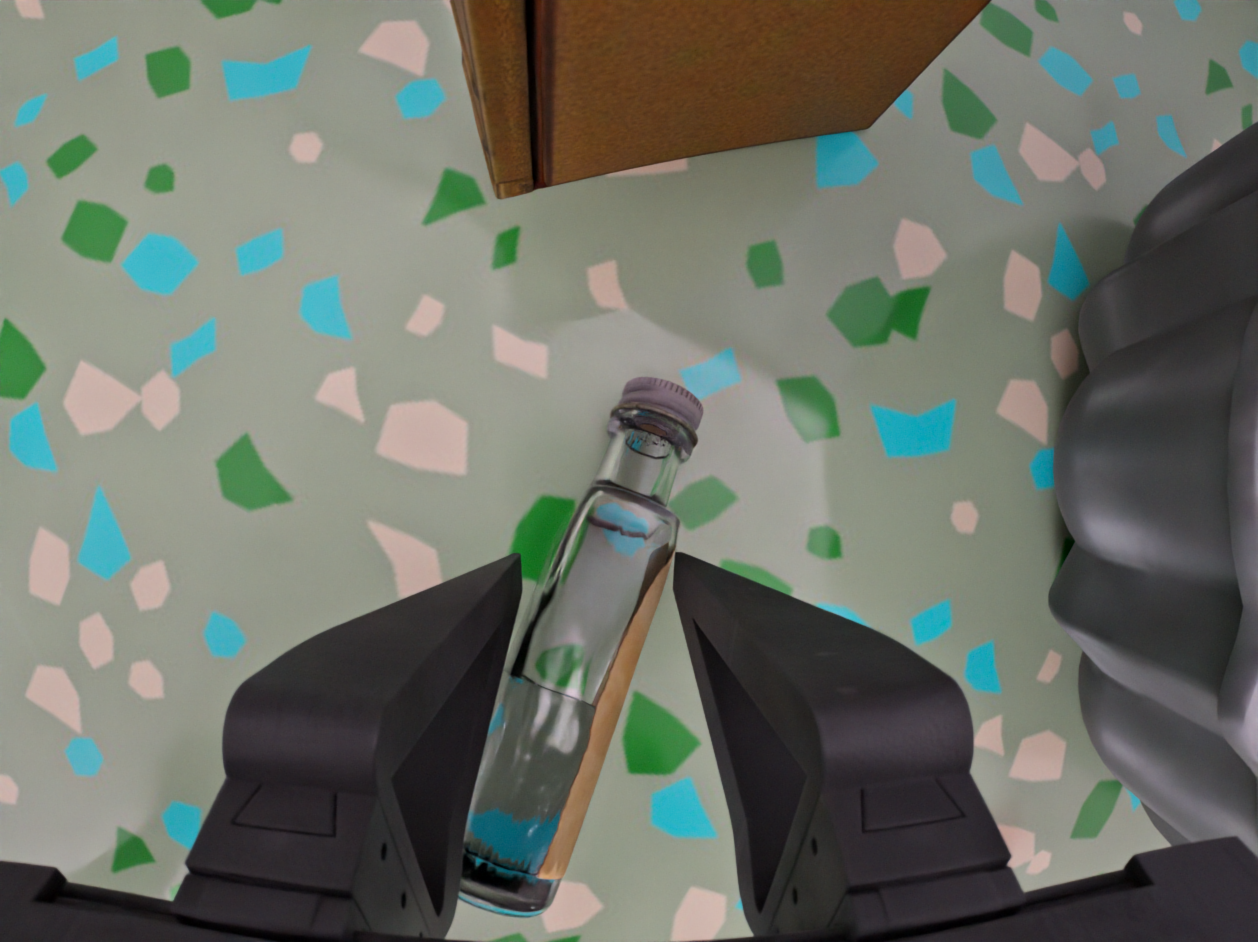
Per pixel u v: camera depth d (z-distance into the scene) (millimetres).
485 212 168
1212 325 105
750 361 174
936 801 64
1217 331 103
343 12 165
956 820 62
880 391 177
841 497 176
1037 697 181
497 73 111
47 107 156
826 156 178
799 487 174
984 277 182
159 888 155
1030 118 185
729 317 174
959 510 179
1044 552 182
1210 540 98
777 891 80
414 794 97
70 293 156
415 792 97
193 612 159
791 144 177
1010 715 180
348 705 69
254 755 66
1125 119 190
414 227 166
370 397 164
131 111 159
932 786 66
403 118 167
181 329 160
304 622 162
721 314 173
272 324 162
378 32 166
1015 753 180
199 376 160
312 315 163
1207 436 98
